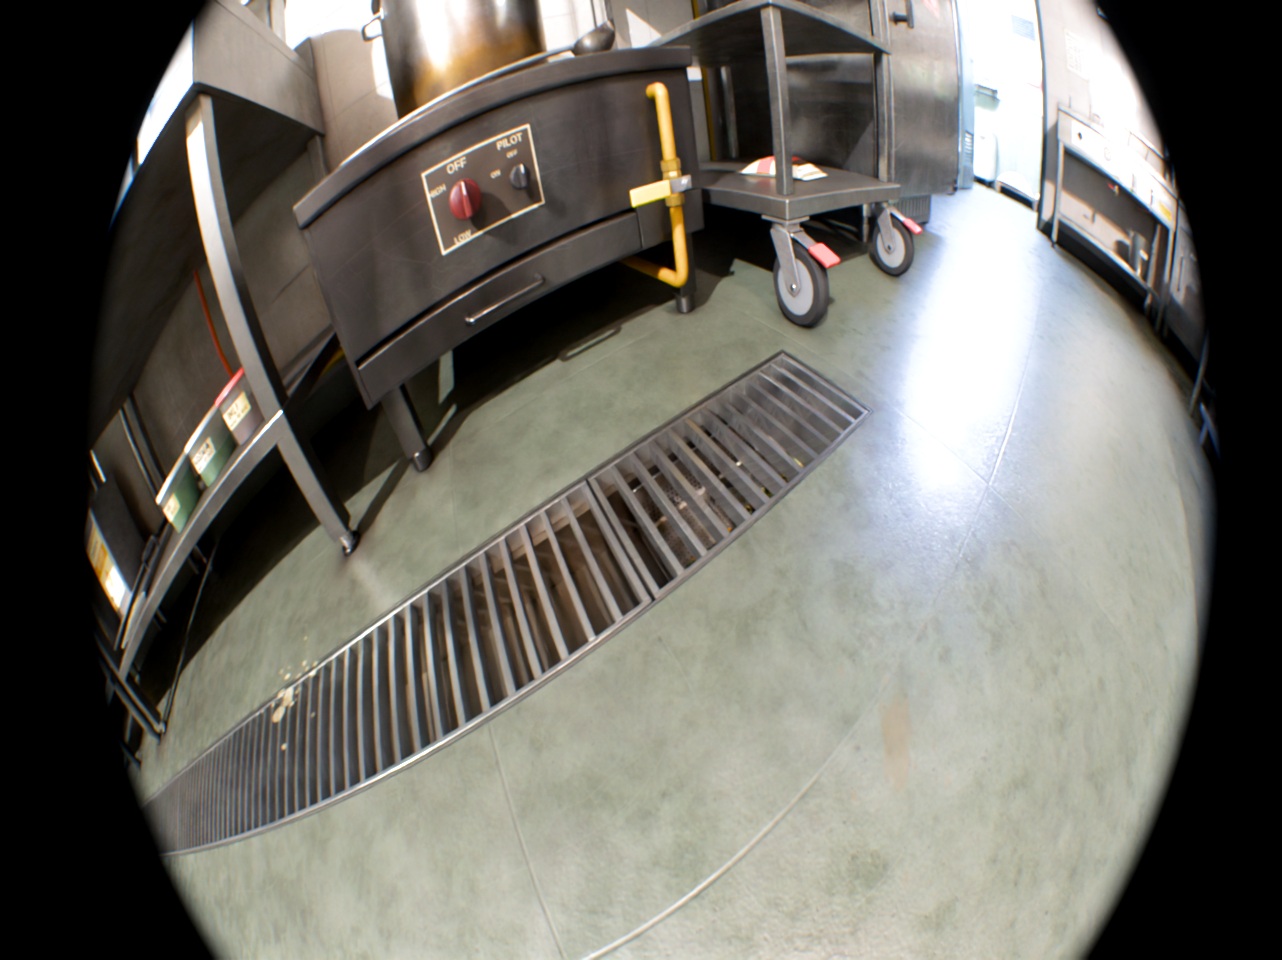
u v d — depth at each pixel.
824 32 0.440
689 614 0.328
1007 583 0.247
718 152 1.254
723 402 0.519
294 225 0.592
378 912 0.157
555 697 0.297
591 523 0.484
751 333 0.632
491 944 0.161
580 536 0.412
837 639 0.280
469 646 0.450
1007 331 0.532
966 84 1.570
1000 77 1.910
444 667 0.432
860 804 0.193
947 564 0.287
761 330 0.634
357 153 0.285
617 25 0.749
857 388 0.486
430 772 0.254
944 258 0.829
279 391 0.320
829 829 0.190
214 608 0.434
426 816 0.227
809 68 0.750
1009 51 1.523
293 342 0.722
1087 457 0.280
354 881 0.170
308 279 0.689
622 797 0.237
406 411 0.502
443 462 0.563
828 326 0.612
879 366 0.512
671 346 0.647
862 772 0.207
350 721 0.291
